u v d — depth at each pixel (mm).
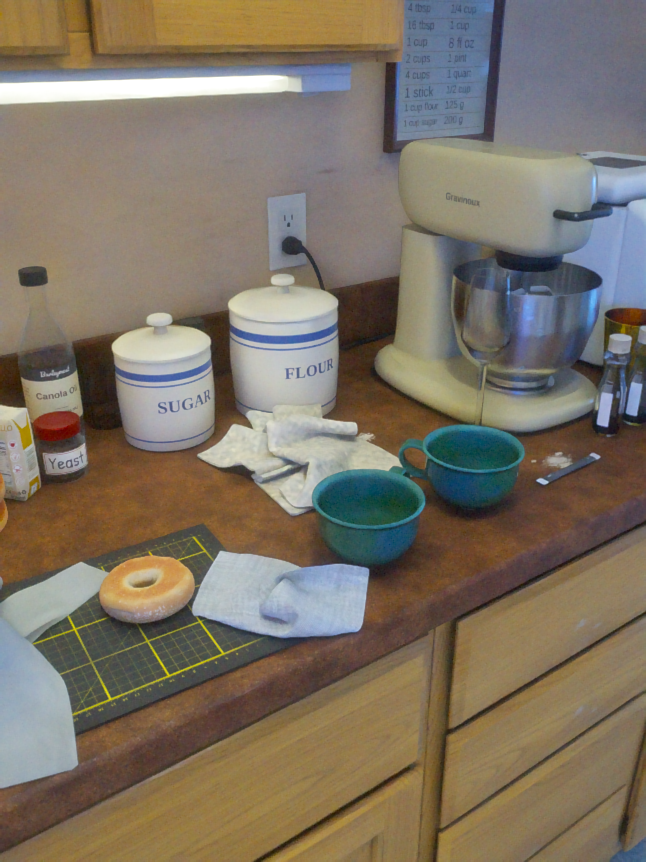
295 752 743
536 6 1397
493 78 1377
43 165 1022
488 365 1079
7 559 822
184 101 1098
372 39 858
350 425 1036
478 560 819
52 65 706
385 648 746
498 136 1455
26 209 1030
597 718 1107
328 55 858
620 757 1206
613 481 964
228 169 1172
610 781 1217
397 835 906
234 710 657
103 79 766
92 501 925
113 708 635
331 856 842
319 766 773
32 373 990
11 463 899
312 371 1079
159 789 659
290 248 1249
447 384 1143
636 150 1695
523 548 838
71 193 1055
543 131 1516
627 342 1011
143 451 1036
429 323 1209
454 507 911
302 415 1018
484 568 806
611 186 1174
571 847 1221
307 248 1302
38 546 843
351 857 880
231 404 1169
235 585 770
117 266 1127
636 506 929
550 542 851
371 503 857
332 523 768
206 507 912
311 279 1328
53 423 945
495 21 1338
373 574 798
